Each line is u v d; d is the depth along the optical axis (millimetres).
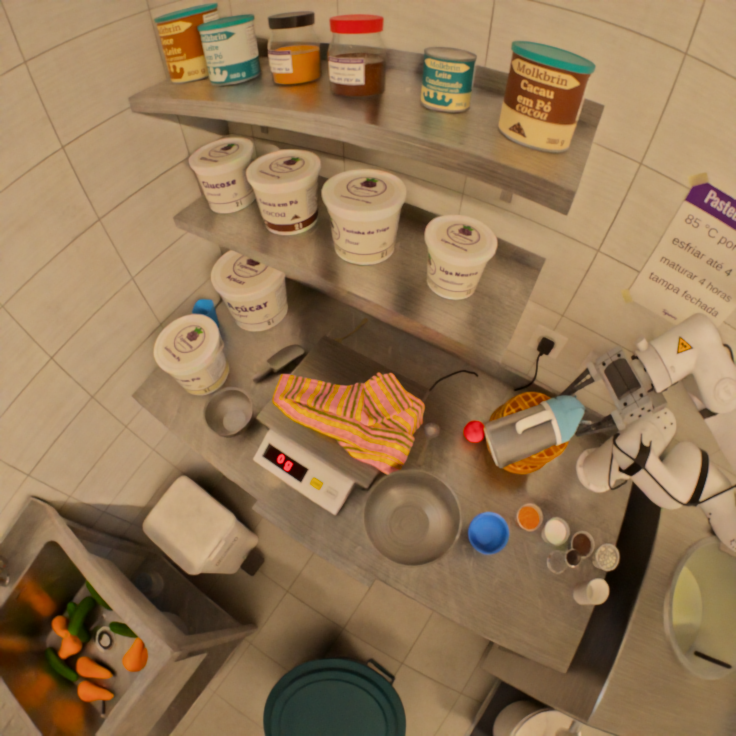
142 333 1029
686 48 310
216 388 1066
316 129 484
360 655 1398
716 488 558
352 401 904
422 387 971
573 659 746
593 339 815
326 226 852
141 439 1206
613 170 524
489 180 413
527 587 778
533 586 778
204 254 1111
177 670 772
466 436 966
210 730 1179
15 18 338
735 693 479
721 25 254
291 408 935
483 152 399
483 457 958
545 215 670
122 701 612
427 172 748
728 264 489
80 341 842
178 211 942
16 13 334
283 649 1408
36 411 785
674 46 319
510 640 714
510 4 407
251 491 917
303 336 1171
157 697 724
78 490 1008
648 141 451
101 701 785
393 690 993
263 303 1078
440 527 849
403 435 892
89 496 1062
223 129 921
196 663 880
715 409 426
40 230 622
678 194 477
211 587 1546
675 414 800
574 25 384
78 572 955
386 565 821
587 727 1129
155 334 1078
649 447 627
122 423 1095
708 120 363
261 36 654
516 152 404
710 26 265
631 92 412
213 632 1029
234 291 1026
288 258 794
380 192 683
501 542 821
